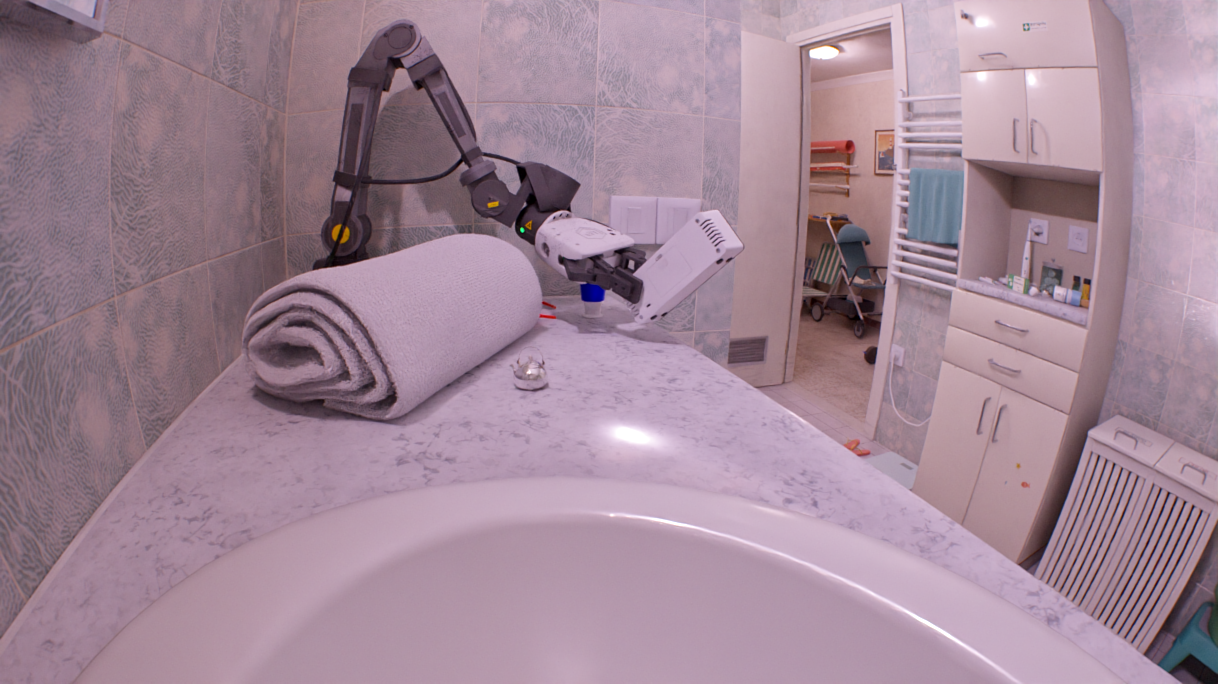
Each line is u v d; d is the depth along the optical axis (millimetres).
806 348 4007
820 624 238
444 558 272
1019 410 1301
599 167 914
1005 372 1358
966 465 1510
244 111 535
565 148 887
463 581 276
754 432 432
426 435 407
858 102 4607
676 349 659
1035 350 1241
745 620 265
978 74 1290
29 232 166
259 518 270
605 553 299
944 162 1875
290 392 425
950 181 1771
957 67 1684
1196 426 847
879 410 2386
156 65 291
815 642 237
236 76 485
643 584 293
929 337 2072
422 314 451
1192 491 686
